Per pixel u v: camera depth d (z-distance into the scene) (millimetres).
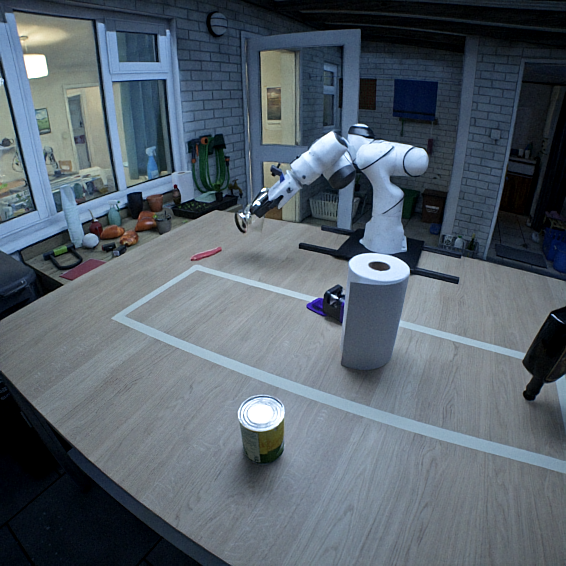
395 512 458
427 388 687
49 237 1662
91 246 1628
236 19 2366
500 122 2640
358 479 517
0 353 785
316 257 1263
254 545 425
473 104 2701
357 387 704
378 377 726
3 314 1033
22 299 1061
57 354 795
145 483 510
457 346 800
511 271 1145
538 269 3082
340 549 414
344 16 2856
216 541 429
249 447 534
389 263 707
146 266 1229
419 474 513
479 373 712
